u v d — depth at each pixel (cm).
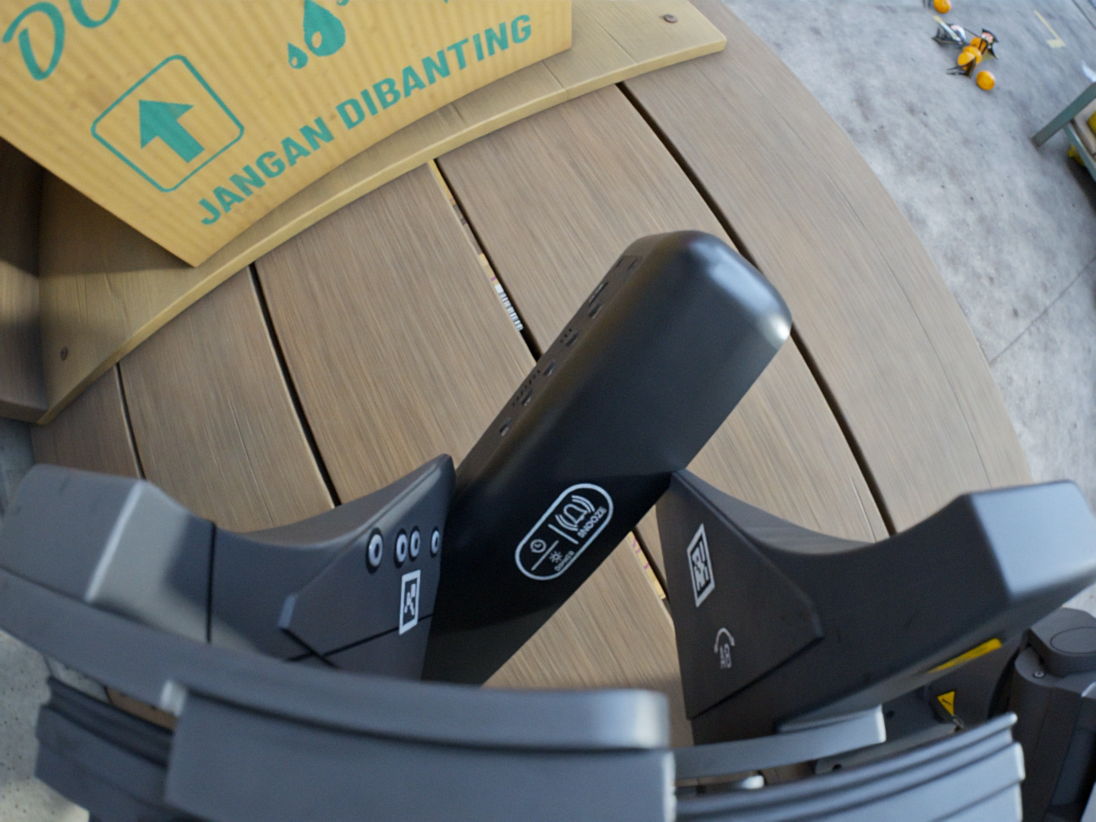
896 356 24.5
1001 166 107.7
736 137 27.0
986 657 16.5
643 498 12.7
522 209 26.6
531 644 23.0
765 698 6.7
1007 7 123.1
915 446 23.7
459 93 26.3
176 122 16.8
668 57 27.2
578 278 25.9
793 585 6.2
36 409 23.7
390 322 25.9
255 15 14.8
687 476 12.0
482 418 24.9
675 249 11.7
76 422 25.8
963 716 16.4
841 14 118.0
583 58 27.0
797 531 8.0
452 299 25.9
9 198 23.8
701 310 11.6
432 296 26.0
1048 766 8.6
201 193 21.4
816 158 26.7
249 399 25.5
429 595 12.1
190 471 25.0
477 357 25.4
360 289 26.2
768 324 11.8
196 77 15.6
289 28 16.4
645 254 12.8
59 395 24.9
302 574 6.1
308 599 6.0
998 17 121.2
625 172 26.8
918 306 25.0
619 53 27.0
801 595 5.9
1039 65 116.7
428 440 24.8
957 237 104.0
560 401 12.4
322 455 24.9
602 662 22.7
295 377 25.6
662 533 13.5
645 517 23.8
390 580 9.3
